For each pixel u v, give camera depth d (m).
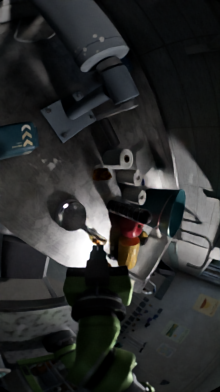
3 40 0.085
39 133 0.245
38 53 0.167
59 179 0.302
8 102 0.176
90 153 0.350
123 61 0.237
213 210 0.567
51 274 1.251
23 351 0.192
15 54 0.132
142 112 0.438
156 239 1.080
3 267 0.680
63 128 0.274
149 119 0.444
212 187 0.484
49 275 1.233
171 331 1.127
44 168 0.271
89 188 0.369
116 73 0.131
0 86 0.148
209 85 0.220
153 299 1.698
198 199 0.596
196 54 0.167
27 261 0.825
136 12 0.119
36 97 0.214
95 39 0.085
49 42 0.168
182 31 0.125
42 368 0.679
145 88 0.349
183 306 1.365
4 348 0.137
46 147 0.264
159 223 0.474
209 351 0.520
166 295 1.649
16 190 0.234
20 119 0.207
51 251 0.313
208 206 0.575
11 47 0.113
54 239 0.315
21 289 0.987
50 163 0.279
